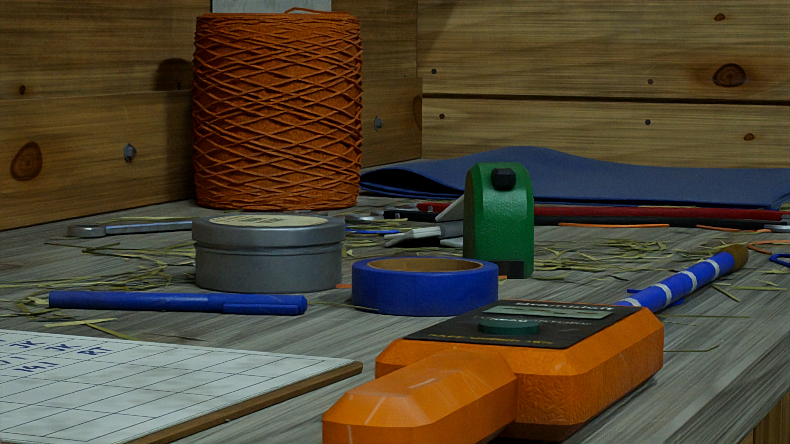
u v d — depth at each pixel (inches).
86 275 48.74
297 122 65.61
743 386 36.56
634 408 32.15
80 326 40.43
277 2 79.14
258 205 65.88
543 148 88.07
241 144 65.64
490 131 94.50
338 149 66.60
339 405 25.05
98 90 65.86
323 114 65.89
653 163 91.82
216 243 45.73
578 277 49.20
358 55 67.76
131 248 54.78
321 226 45.88
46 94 62.68
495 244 48.69
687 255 54.27
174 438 29.20
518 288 47.00
